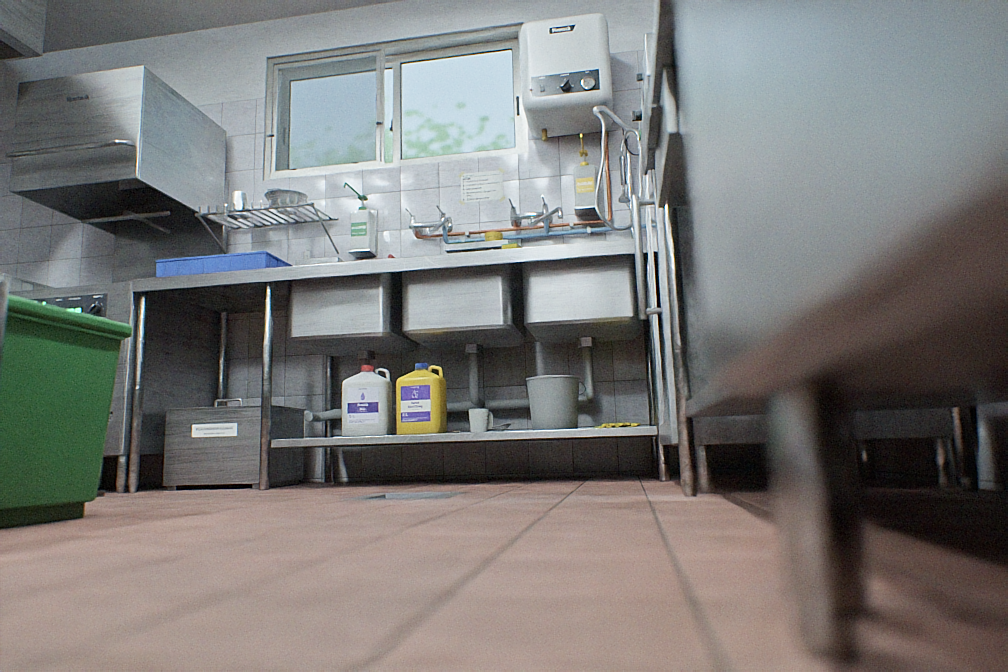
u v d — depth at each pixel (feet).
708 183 1.265
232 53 12.127
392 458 10.451
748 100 0.869
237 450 9.047
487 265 8.664
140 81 9.625
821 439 1.241
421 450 10.391
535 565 2.314
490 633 1.464
